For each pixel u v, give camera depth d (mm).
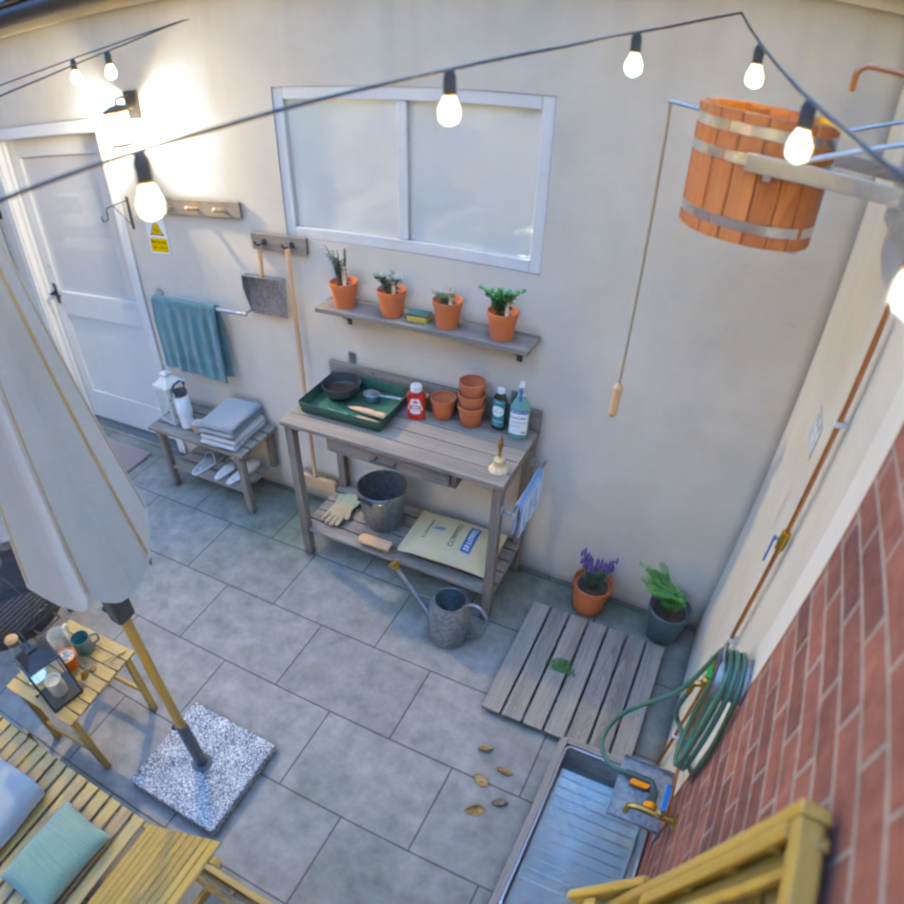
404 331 2787
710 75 1605
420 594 3036
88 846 1993
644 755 2596
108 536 1555
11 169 3289
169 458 3796
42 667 2159
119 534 1565
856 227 1675
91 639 2511
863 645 857
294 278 2867
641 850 2085
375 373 2995
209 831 2350
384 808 2470
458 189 2269
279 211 2656
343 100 2216
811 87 1488
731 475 2467
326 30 2020
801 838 698
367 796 2508
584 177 2003
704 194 1304
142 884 1738
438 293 2433
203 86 2381
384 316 2629
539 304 2404
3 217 3519
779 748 1090
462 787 2527
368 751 2652
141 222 3053
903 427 941
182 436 3549
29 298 1231
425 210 2388
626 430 2581
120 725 2739
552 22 1704
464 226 2361
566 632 3024
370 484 3335
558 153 1988
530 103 1918
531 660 2914
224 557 3488
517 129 2020
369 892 2234
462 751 2643
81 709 2314
